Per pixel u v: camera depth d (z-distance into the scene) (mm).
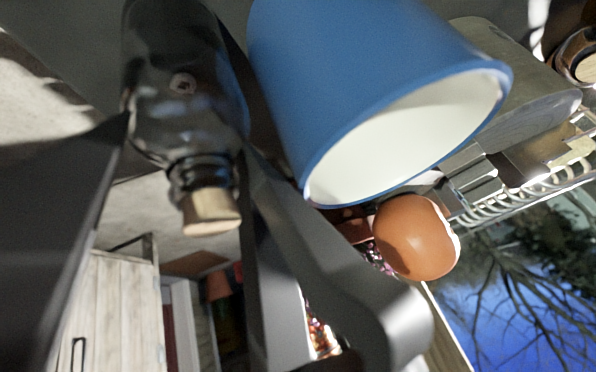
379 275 60
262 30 97
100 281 989
